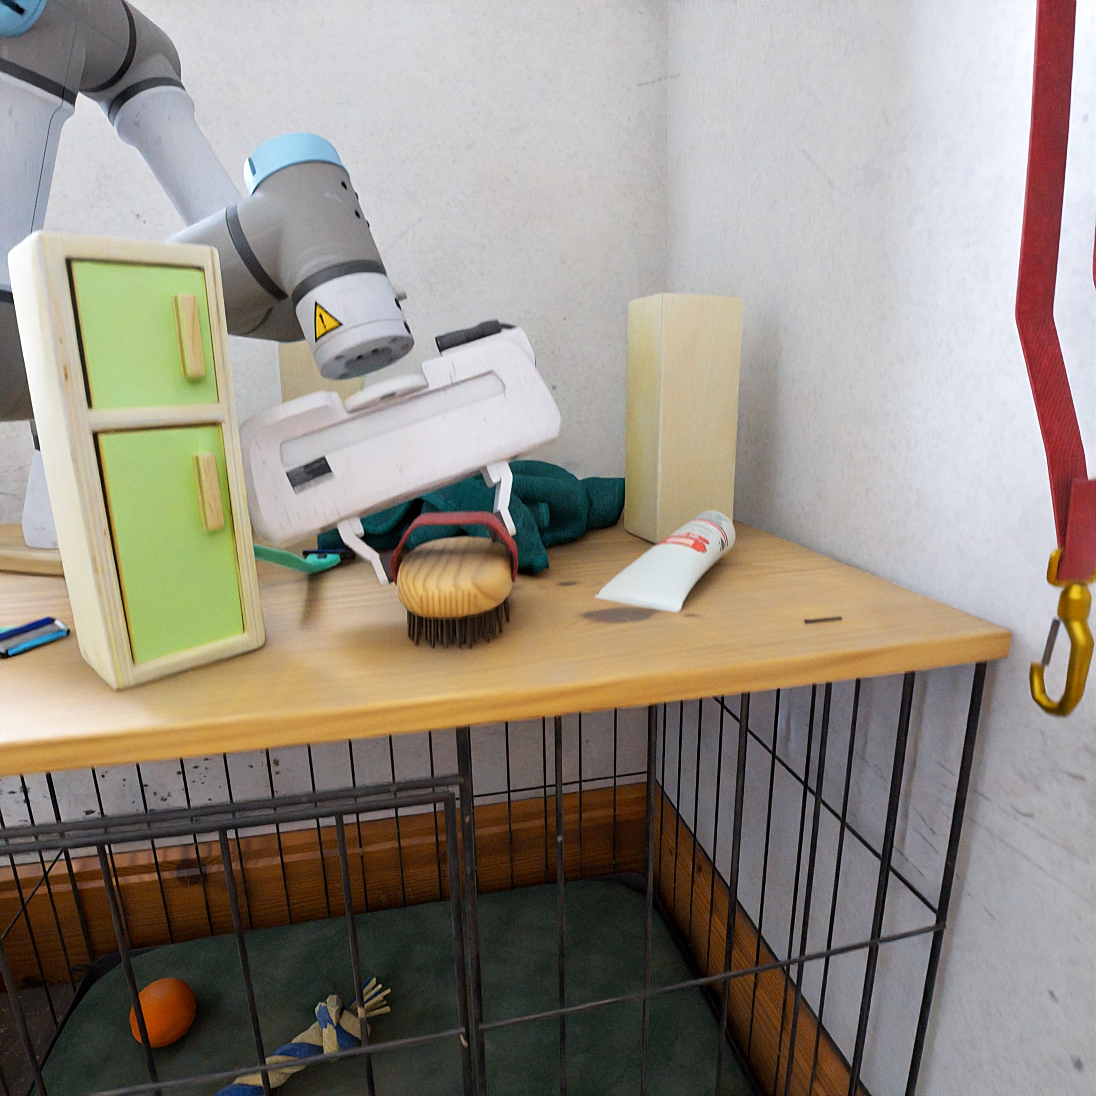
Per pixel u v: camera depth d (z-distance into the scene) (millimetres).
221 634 367
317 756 922
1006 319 393
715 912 817
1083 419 352
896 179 470
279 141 404
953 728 455
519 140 805
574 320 867
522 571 529
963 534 437
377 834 950
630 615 426
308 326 415
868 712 542
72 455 301
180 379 330
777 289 628
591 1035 747
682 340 568
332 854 939
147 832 317
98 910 884
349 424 416
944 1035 475
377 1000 761
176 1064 716
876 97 482
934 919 481
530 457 894
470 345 449
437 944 881
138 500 325
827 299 557
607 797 1019
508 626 411
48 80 421
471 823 352
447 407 431
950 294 433
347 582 508
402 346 445
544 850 1009
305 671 351
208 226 414
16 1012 323
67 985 896
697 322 569
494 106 791
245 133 744
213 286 333
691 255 799
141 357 317
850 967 582
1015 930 412
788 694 658
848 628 396
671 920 954
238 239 410
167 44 516
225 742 303
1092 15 326
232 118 738
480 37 772
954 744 455
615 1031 750
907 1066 515
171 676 347
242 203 414
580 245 848
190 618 353
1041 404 295
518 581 503
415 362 837
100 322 302
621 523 698
